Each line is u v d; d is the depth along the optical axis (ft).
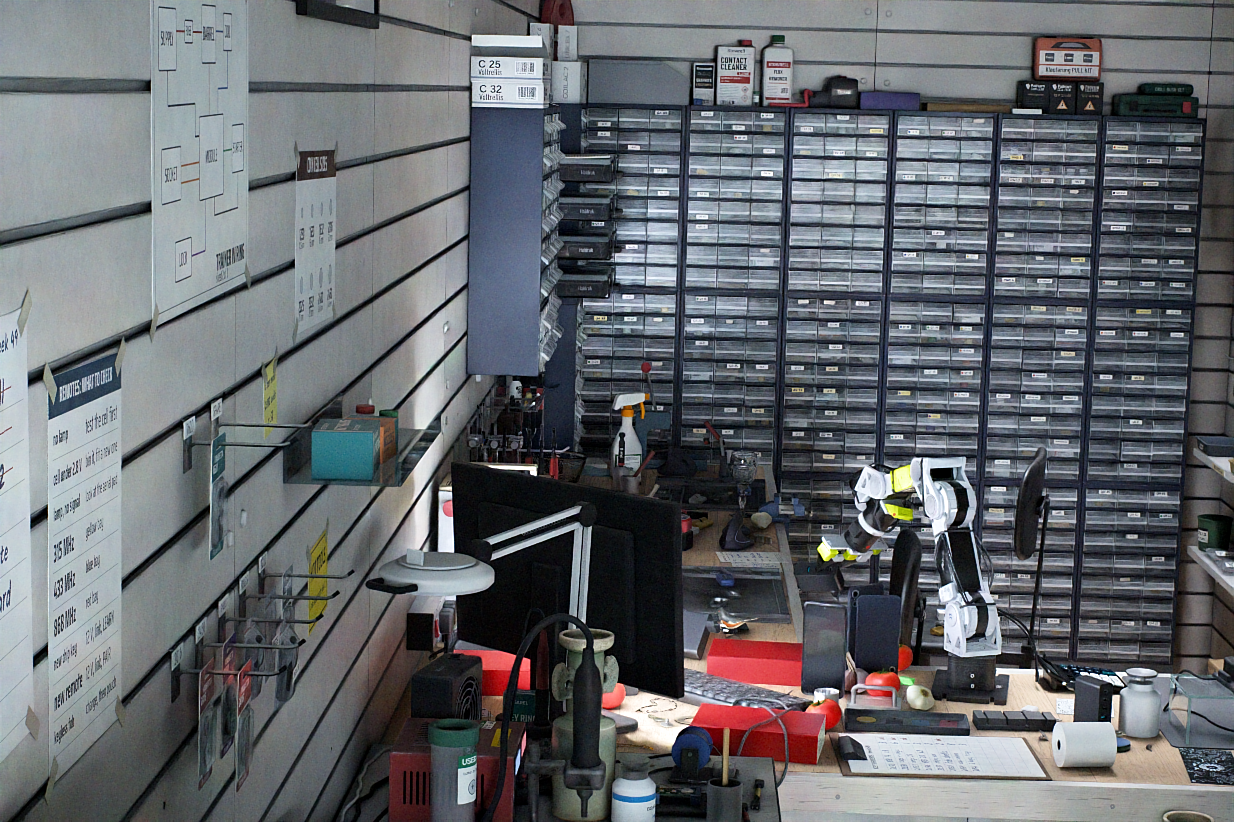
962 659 12.847
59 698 5.482
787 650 13.184
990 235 22.433
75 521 5.579
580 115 20.585
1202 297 22.939
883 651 12.978
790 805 11.289
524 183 15.390
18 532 5.099
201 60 6.856
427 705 10.450
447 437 14.465
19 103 5.018
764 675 12.982
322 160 9.179
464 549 12.384
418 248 12.588
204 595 7.146
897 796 11.264
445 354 14.524
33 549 5.231
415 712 10.471
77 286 5.542
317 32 8.978
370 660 11.108
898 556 15.534
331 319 9.555
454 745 9.320
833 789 11.270
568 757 10.006
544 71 15.298
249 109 7.640
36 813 5.322
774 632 14.250
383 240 11.122
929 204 22.446
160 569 6.526
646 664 11.542
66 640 5.529
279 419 8.388
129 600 6.166
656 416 20.305
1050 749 11.840
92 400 5.706
